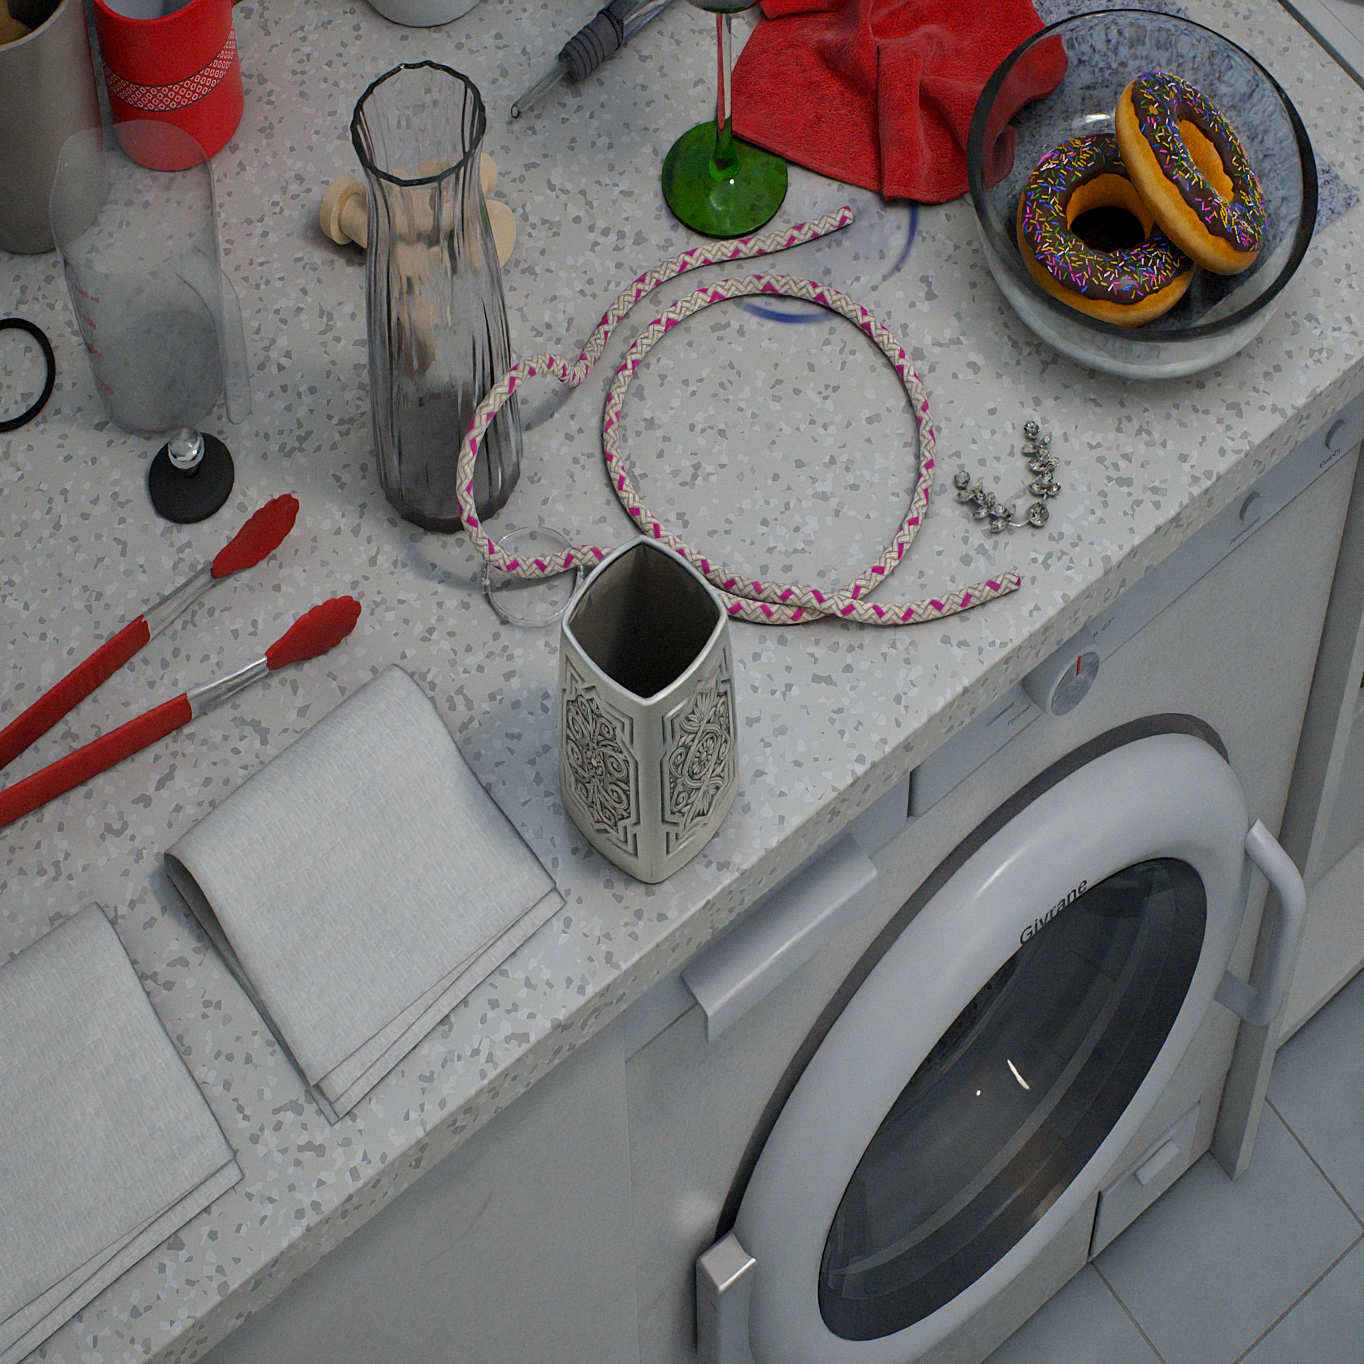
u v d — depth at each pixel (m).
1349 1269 2.306
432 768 1.432
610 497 1.533
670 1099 1.633
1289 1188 2.343
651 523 1.513
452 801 1.429
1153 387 1.565
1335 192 1.631
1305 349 1.577
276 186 1.646
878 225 1.625
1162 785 1.765
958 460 1.542
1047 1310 2.295
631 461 1.545
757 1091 1.703
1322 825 2.028
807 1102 1.710
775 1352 1.824
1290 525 1.773
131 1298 1.311
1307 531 1.796
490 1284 1.542
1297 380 1.567
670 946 1.412
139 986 1.374
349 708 1.448
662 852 1.400
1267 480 1.705
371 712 1.442
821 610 1.481
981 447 1.546
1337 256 1.611
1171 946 1.953
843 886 1.574
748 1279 1.766
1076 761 1.772
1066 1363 2.272
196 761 1.455
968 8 1.691
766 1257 1.757
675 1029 1.590
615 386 1.558
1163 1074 2.016
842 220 1.617
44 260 1.622
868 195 1.636
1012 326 1.587
